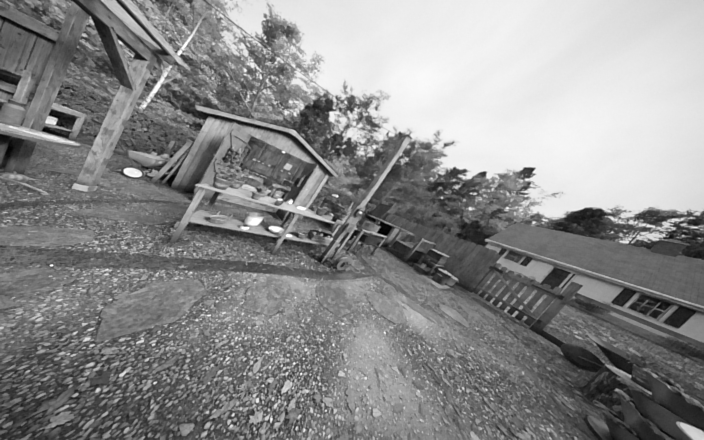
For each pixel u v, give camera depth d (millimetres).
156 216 1732
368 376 929
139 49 1418
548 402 1274
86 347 627
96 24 1169
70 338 634
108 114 1550
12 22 1235
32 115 1381
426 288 2771
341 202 7165
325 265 2131
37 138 1170
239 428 577
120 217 1475
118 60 1353
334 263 2126
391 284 2350
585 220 19918
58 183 1633
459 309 2433
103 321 718
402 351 1209
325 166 3771
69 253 967
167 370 649
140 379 602
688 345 6431
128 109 1609
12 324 610
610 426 1131
